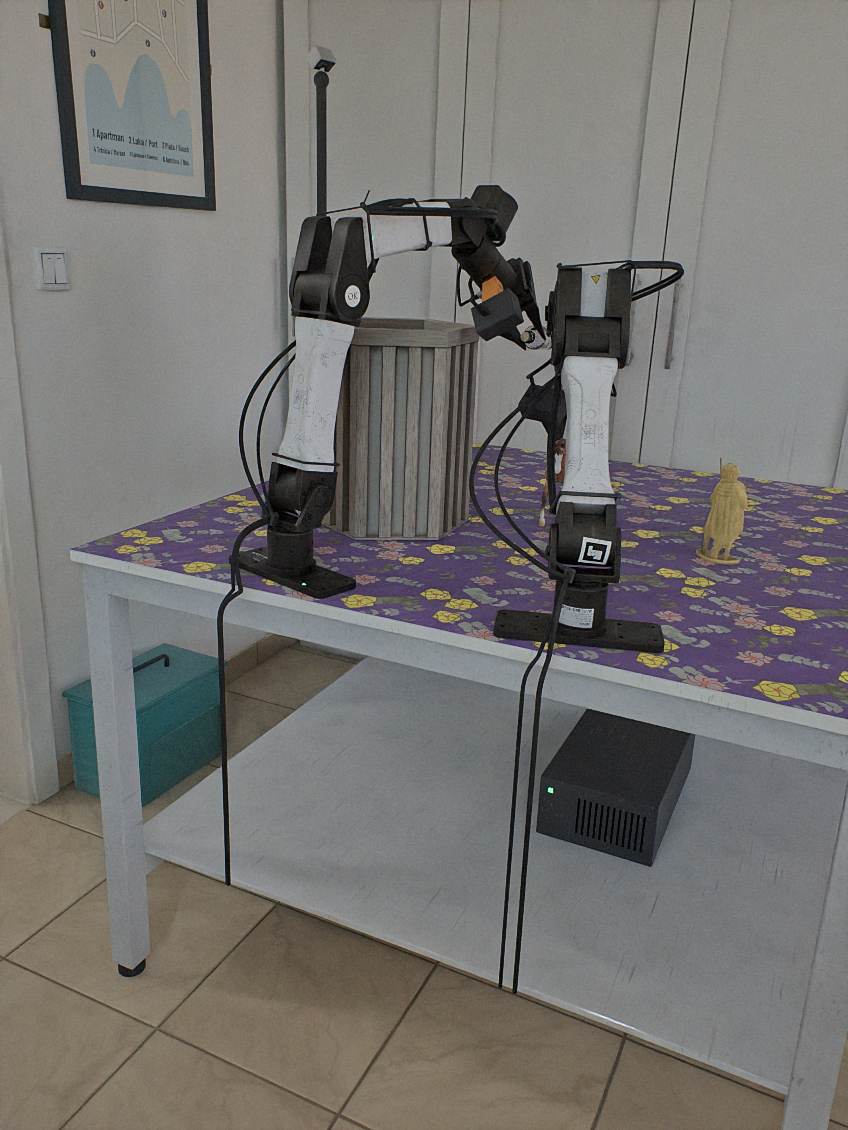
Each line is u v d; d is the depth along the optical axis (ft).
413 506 4.775
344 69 7.597
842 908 3.361
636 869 5.099
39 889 5.941
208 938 5.574
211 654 8.432
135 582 4.416
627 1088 4.707
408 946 4.502
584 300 3.984
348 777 5.853
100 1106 4.510
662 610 4.020
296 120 7.869
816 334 6.626
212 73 7.192
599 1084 4.720
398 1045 4.893
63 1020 4.980
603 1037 4.995
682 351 7.021
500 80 7.092
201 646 8.278
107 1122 4.433
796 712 3.203
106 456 6.857
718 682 3.364
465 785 5.816
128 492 7.124
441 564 4.489
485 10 6.981
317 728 6.424
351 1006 5.124
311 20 7.608
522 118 7.096
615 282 3.864
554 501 3.723
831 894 3.364
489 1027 5.025
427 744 6.274
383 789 5.740
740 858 5.233
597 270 7.155
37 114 5.866
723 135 6.545
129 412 6.990
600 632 3.633
